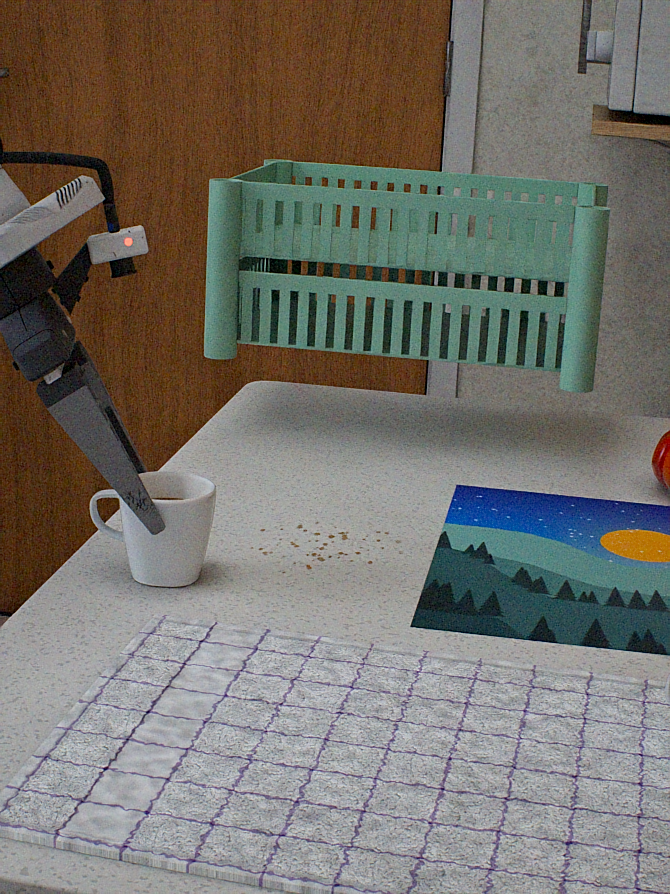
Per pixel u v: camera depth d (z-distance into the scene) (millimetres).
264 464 1185
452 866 619
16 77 2421
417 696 779
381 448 1247
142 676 784
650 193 2294
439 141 2331
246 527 1036
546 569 984
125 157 2427
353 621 884
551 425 1351
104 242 868
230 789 673
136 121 2407
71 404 840
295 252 1213
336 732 734
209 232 1188
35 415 2586
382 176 1360
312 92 2344
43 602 884
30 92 2424
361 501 1107
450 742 730
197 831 635
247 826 642
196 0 2334
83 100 2412
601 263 1140
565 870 619
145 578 918
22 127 2444
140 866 612
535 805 672
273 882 601
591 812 668
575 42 2249
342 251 1181
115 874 605
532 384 2414
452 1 2291
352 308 1380
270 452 1218
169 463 1174
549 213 1143
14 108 2437
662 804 677
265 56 2340
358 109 2339
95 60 2390
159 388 2531
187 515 899
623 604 930
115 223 873
